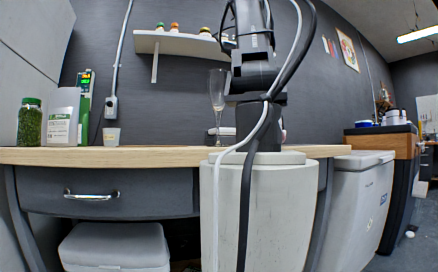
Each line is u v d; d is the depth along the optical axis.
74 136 0.473
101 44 0.795
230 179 0.163
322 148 0.479
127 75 0.850
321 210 0.583
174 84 0.931
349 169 0.588
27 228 0.274
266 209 0.149
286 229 0.148
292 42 1.231
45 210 0.288
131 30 0.849
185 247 0.927
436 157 1.375
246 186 0.115
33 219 0.415
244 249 0.113
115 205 0.351
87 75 0.739
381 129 0.909
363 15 1.449
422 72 1.533
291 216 0.149
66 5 0.509
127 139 0.851
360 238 0.580
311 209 0.162
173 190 0.395
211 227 0.180
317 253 0.571
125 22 0.815
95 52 0.786
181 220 0.930
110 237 0.510
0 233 0.206
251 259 0.150
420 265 0.342
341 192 0.612
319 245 0.572
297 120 1.204
